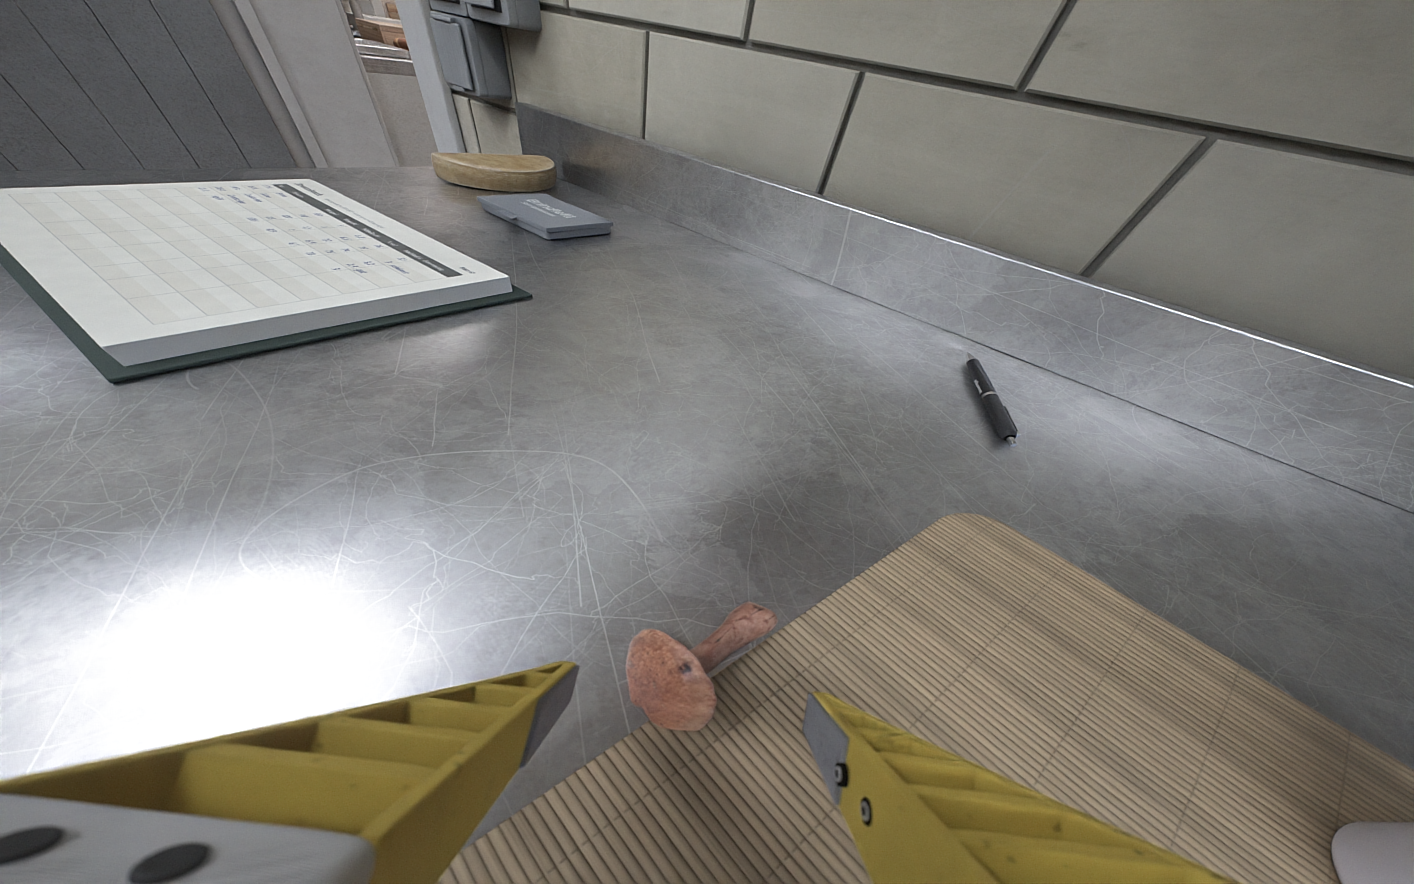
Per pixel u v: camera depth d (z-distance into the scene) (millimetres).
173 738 127
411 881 52
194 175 439
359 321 289
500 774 76
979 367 351
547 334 314
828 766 94
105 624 145
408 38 648
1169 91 274
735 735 145
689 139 486
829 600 186
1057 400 348
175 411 215
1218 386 323
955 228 384
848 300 439
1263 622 214
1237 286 304
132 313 241
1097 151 307
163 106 1041
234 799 55
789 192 432
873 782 76
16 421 198
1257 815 149
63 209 316
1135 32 269
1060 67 295
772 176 454
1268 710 178
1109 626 196
